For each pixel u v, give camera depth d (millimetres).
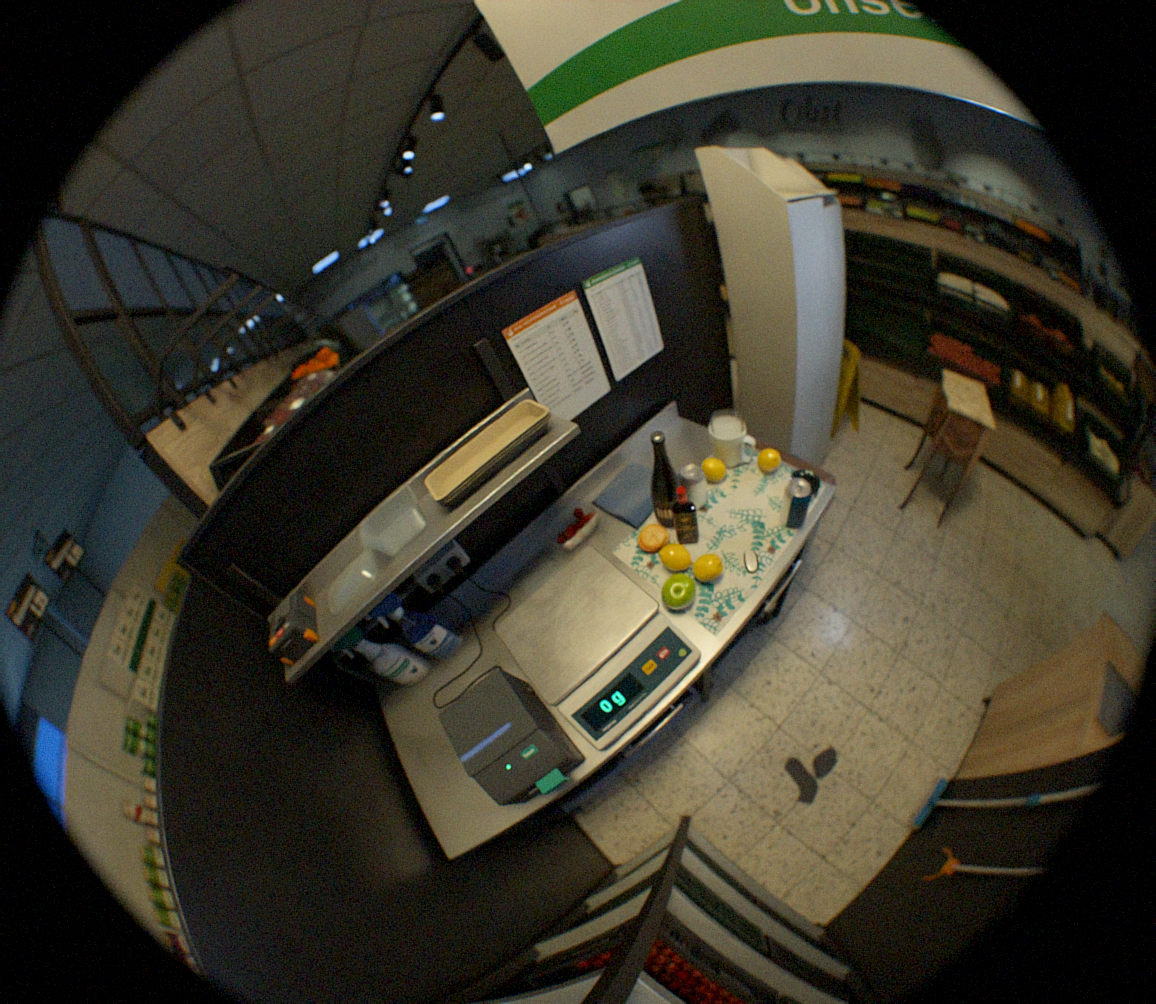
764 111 2525
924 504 1302
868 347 1527
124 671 499
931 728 694
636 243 754
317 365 1548
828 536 1494
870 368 1652
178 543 1335
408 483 685
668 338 982
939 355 1161
